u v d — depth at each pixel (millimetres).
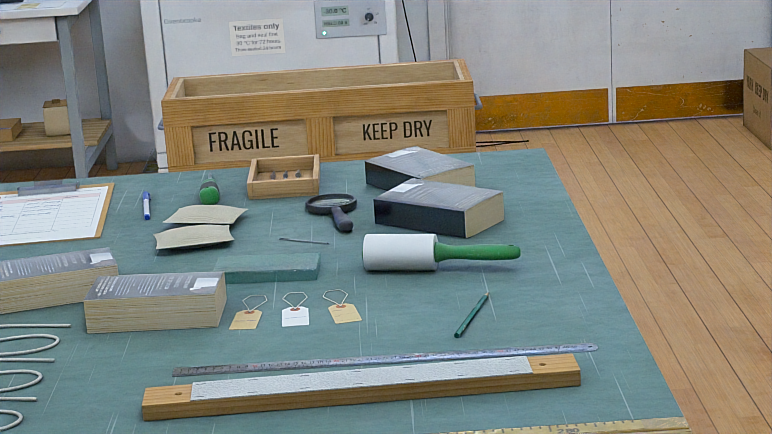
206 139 3922
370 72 4136
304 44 5645
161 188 2654
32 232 2434
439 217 2297
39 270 2108
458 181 2492
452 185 2390
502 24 6428
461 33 6434
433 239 2130
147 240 2368
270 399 1718
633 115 6559
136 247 2337
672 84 6524
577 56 6477
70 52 5513
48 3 5528
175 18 5602
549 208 2402
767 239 4980
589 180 5769
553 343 1864
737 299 4473
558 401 1700
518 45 6456
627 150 6153
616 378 1751
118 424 1712
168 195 2608
